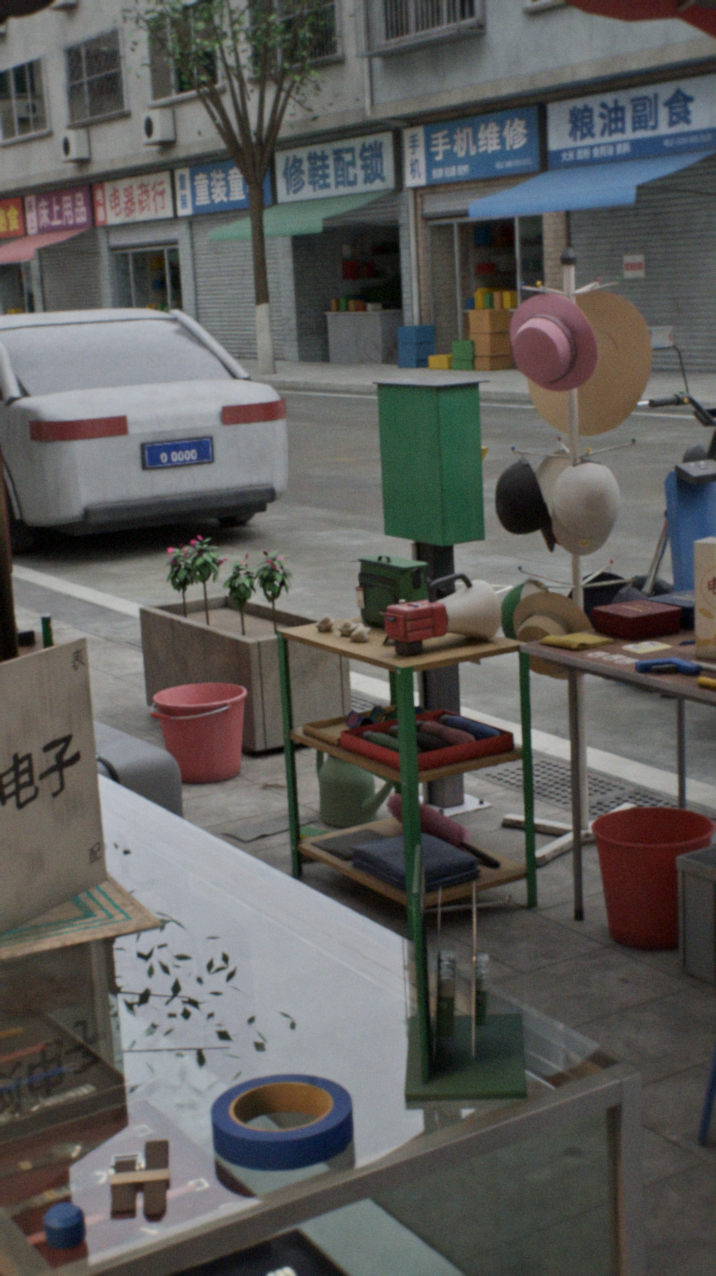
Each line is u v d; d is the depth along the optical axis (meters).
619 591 4.708
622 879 4.133
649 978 3.999
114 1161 1.337
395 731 4.476
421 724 4.517
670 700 6.478
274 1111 1.403
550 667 4.699
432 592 4.295
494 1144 1.379
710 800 5.270
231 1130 1.327
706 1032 3.707
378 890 4.416
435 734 4.449
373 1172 1.319
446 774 4.266
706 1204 3.038
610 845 4.130
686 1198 3.060
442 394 4.938
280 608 6.449
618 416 4.716
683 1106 3.391
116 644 8.029
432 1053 1.477
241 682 5.977
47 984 1.687
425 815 4.737
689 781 5.471
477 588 4.357
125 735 3.455
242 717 5.783
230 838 5.162
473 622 4.329
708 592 3.947
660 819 4.337
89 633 8.323
